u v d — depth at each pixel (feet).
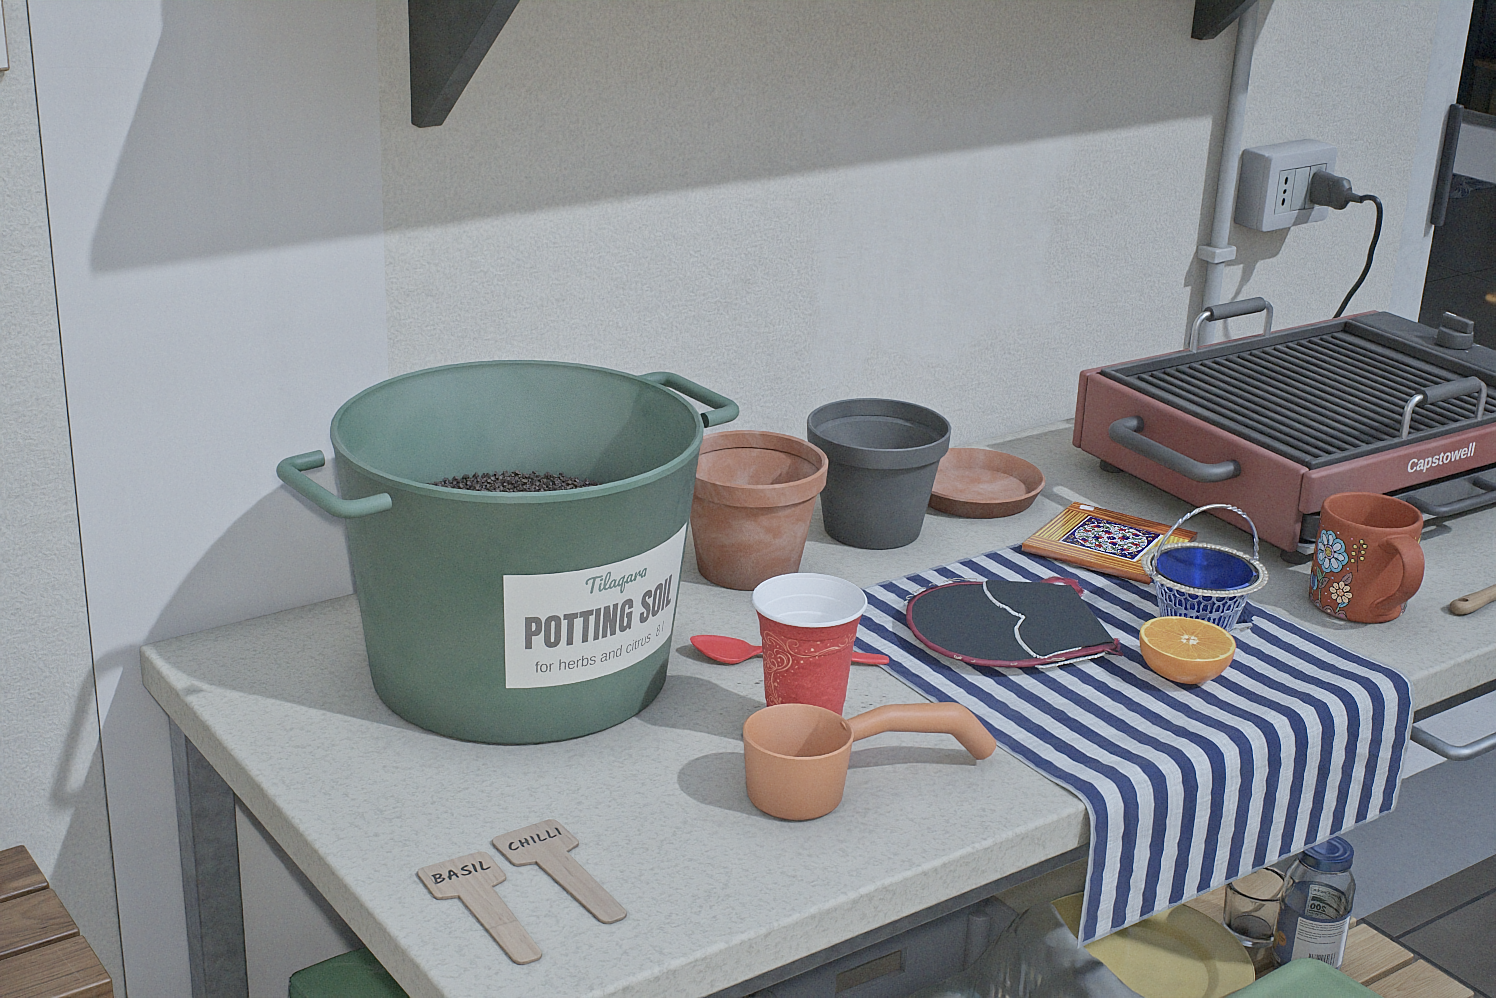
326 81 4.851
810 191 5.821
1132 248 6.688
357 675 4.924
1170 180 6.681
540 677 4.555
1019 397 6.620
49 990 4.494
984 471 6.217
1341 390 6.209
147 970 5.424
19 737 4.975
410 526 4.414
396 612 4.566
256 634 5.101
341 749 4.602
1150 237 6.720
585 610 4.509
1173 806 4.653
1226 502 5.803
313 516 5.241
